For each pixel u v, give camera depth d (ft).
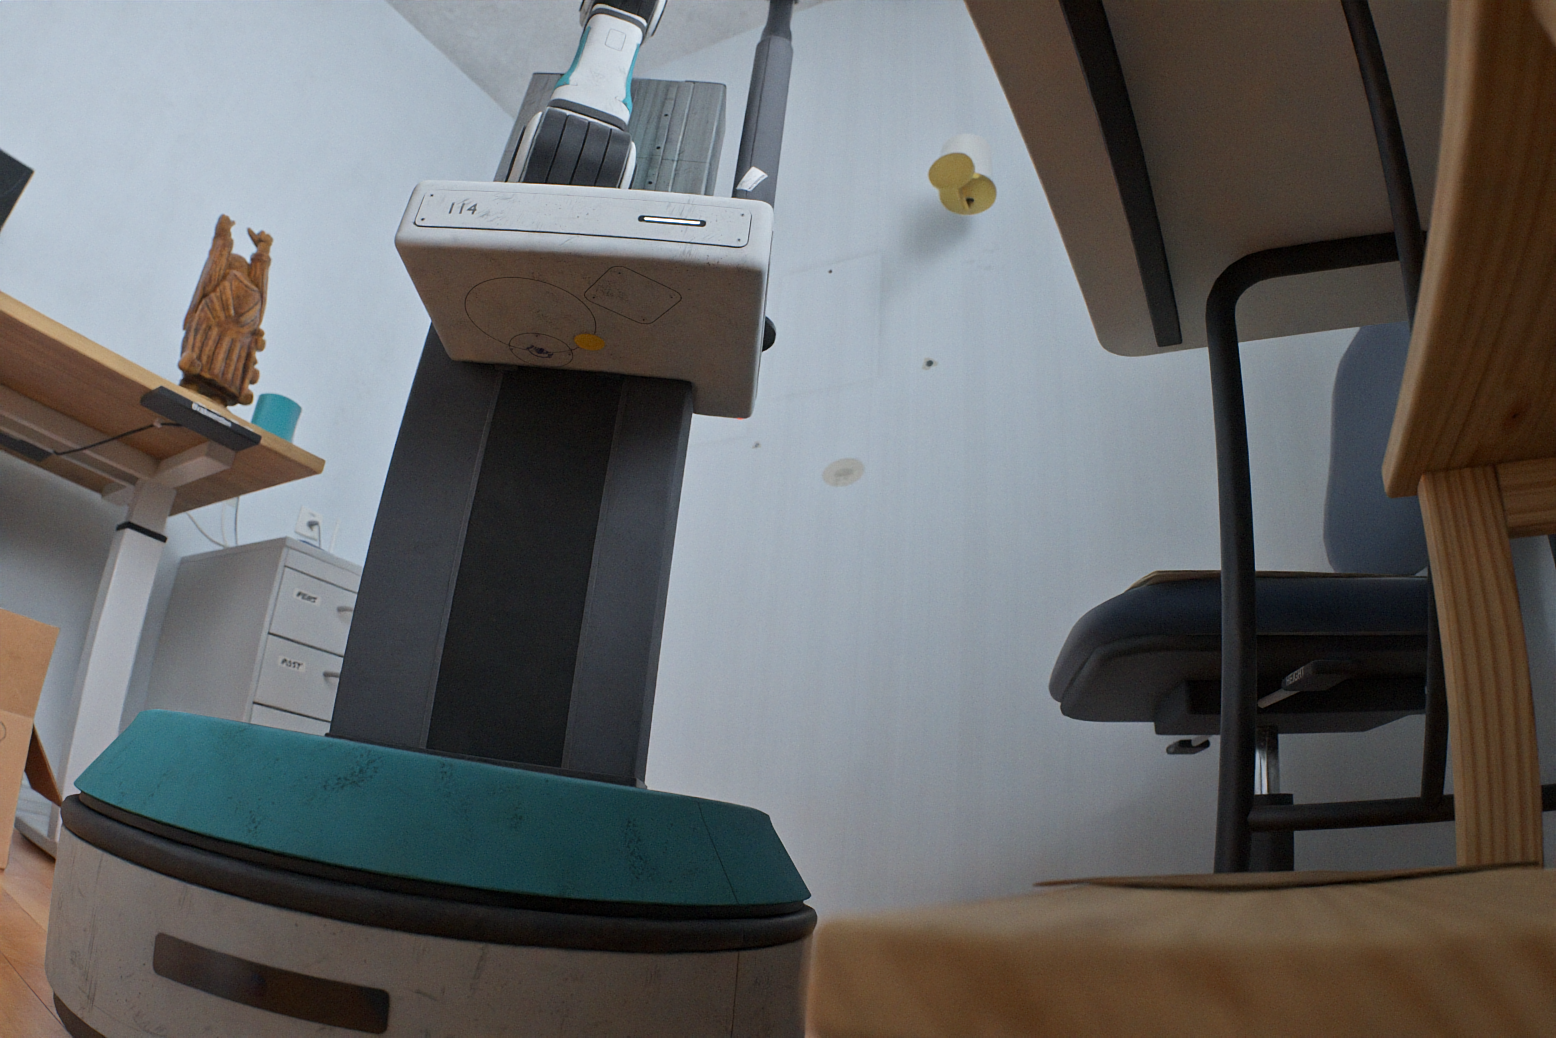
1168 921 0.399
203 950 1.171
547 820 1.492
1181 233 2.106
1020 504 4.786
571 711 2.469
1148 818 3.870
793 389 5.867
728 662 5.342
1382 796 3.359
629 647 2.555
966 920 0.406
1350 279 2.148
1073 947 0.338
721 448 5.987
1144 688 2.819
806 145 6.747
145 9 5.170
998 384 5.121
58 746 4.559
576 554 2.641
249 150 6.179
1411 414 1.068
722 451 5.972
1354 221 1.931
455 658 2.498
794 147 6.808
